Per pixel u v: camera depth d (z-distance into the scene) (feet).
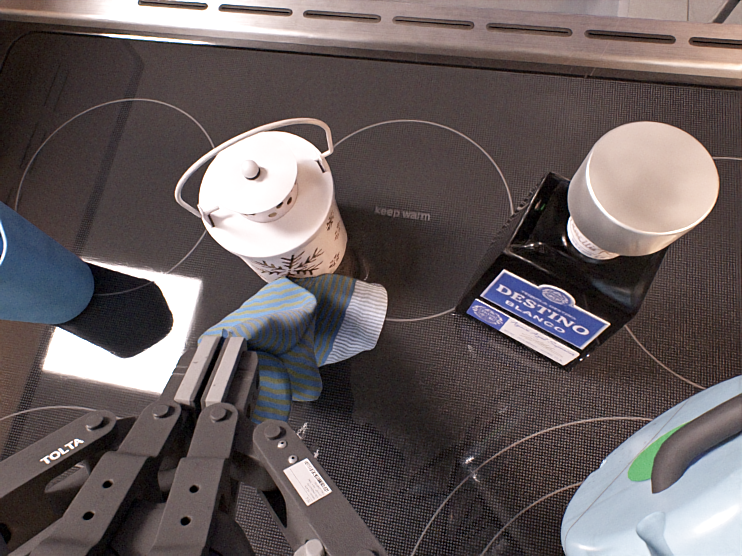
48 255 1.023
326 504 0.449
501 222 1.153
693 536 0.374
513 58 1.252
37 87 1.385
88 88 1.367
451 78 1.268
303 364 0.796
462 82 1.262
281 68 1.325
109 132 1.322
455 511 1.001
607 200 0.534
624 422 1.015
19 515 0.462
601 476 0.572
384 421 1.060
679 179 0.532
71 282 1.094
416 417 1.056
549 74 1.246
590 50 1.207
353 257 1.165
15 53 1.425
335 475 1.041
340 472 1.041
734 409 0.412
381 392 1.077
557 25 1.234
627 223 0.525
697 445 0.425
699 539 0.371
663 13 4.688
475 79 1.260
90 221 1.256
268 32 1.319
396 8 1.293
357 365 1.097
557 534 0.973
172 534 0.402
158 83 1.350
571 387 1.043
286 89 1.306
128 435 0.504
